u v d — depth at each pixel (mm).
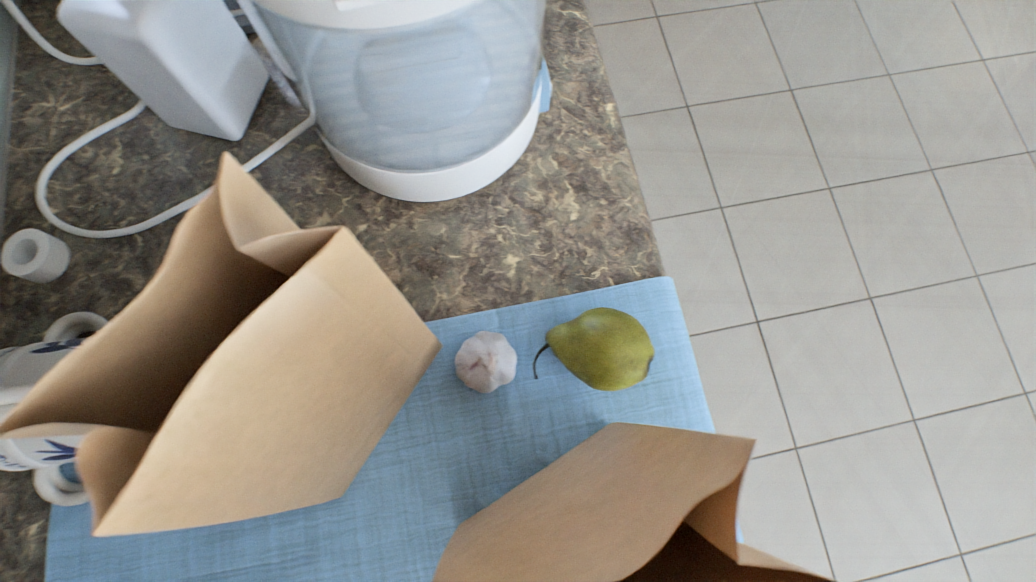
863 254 1475
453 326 484
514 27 495
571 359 443
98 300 491
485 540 295
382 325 318
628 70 1623
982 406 1368
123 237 507
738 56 1639
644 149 1554
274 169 526
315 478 353
